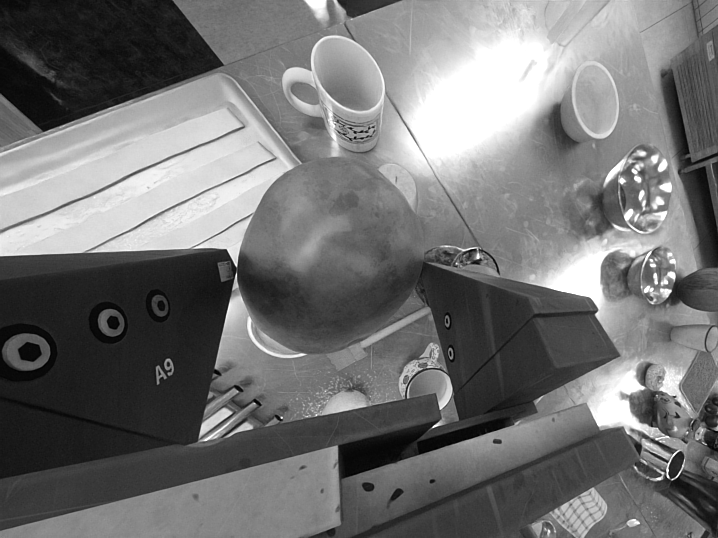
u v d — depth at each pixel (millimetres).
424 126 424
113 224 287
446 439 78
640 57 616
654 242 739
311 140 361
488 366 81
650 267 721
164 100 286
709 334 795
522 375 65
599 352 63
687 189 2200
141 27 801
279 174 345
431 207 447
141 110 281
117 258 55
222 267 92
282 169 348
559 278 598
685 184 2177
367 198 96
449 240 469
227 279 95
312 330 107
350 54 305
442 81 427
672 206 753
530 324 61
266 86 333
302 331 106
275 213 91
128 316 51
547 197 552
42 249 269
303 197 91
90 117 275
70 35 746
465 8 427
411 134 420
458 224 473
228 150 323
